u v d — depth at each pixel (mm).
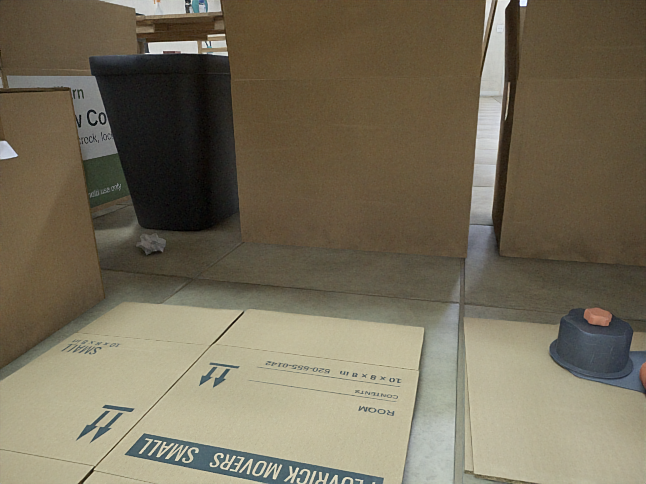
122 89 1037
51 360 603
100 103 1321
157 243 997
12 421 492
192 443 451
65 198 698
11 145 602
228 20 921
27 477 417
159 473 417
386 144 926
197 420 482
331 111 934
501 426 479
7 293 607
